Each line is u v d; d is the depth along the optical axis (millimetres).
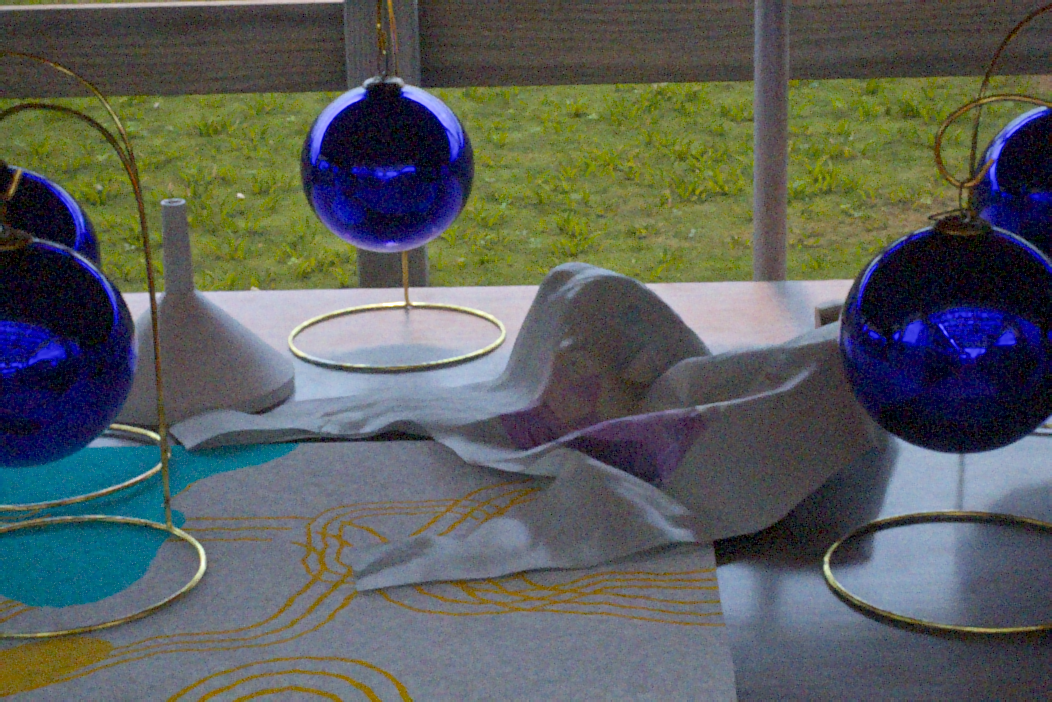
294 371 1206
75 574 948
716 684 822
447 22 3142
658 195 3696
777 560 951
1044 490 1023
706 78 3158
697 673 828
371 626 885
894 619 887
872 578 930
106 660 856
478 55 3156
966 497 1017
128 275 3312
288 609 906
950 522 988
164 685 833
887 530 981
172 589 930
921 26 3128
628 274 3270
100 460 1086
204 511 1016
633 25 3137
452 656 848
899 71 3148
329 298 1370
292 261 3394
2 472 1073
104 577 944
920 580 927
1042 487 1026
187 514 1013
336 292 1383
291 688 828
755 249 1428
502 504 1014
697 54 3148
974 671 842
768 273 1425
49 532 996
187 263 1176
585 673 831
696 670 830
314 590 925
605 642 859
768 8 1372
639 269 3295
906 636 874
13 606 917
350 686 828
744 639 875
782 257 1425
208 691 829
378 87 1218
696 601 904
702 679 825
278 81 3174
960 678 837
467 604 907
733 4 3125
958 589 917
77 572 950
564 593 915
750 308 1324
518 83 3167
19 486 1054
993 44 3133
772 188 1408
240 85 3177
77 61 3172
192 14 3147
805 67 3150
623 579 927
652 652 847
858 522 991
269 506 1020
